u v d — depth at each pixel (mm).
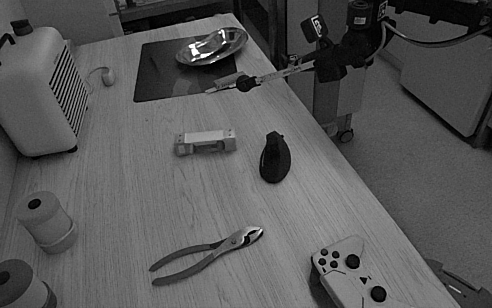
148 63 1099
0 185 727
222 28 1156
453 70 1723
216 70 1034
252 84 805
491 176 1630
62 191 740
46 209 577
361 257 578
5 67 678
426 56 1870
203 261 587
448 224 1469
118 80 1045
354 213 640
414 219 1500
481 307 1068
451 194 1576
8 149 805
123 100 966
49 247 611
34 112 723
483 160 1704
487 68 1541
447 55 1734
